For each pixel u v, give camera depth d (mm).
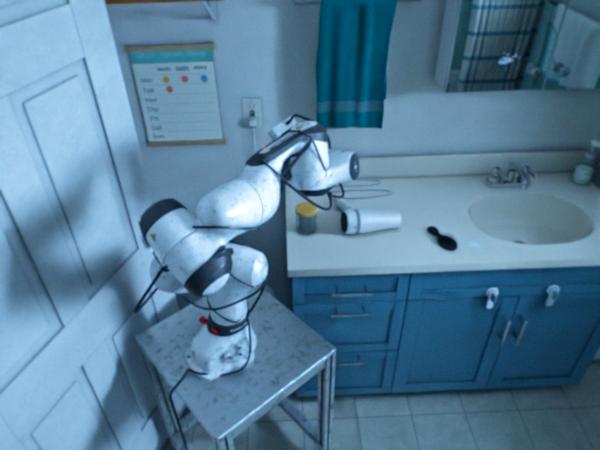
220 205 944
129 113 1366
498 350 1889
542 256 1585
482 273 1632
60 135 1151
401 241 1660
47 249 1179
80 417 1432
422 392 2156
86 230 1300
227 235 972
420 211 1794
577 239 1799
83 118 1209
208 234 964
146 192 1517
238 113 1810
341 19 1526
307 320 1756
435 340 1850
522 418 2048
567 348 1910
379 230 1710
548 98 1815
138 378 1694
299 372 1437
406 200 1852
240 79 1731
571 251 1601
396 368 1936
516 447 1948
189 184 1992
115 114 1312
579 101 1826
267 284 2354
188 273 947
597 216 1750
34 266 1161
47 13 1045
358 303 1700
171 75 1707
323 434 1770
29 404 1223
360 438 1993
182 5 1574
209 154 1910
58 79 1119
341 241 1666
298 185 1208
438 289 1681
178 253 946
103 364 1483
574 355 1939
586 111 1853
